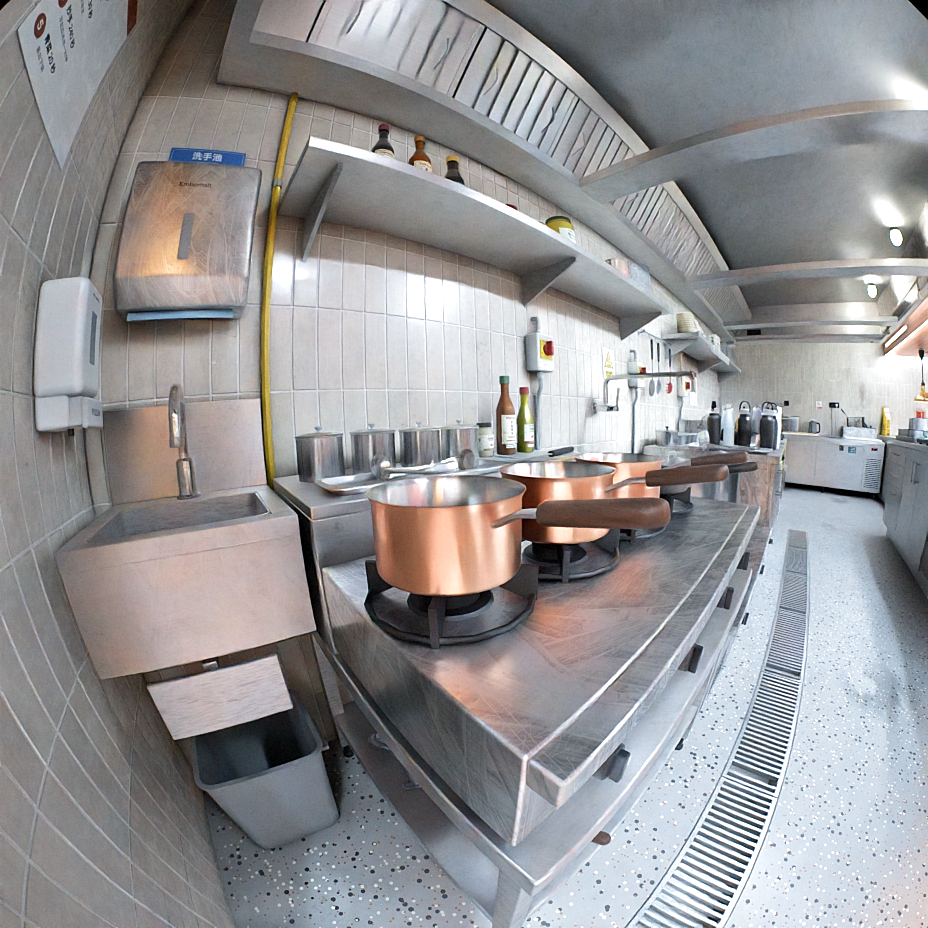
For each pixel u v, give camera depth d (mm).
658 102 924
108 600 320
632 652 264
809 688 801
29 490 274
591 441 1615
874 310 2078
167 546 374
